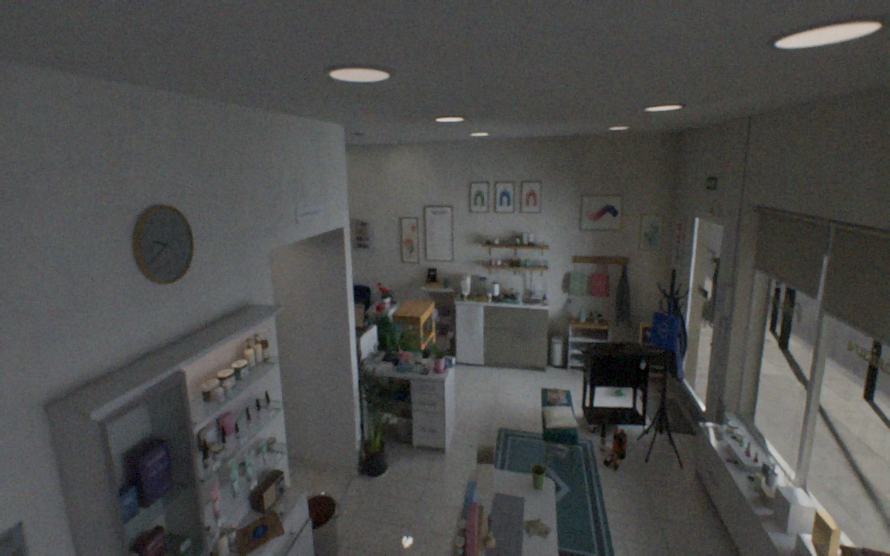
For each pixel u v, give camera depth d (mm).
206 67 1597
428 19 1134
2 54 1361
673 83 2171
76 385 1672
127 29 1155
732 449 3699
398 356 4887
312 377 4334
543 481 3060
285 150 3011
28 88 1492
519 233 6670
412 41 1330
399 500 4073
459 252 6973
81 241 1677
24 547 1509
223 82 1874
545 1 1029
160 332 2041
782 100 2921
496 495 2936
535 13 1109
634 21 1192
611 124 4472
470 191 6731
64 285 1621
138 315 1926
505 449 4755
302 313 4227
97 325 1746
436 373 4649
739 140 4138
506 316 6454
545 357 6412
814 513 2854
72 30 1152
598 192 6270
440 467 4505
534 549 2523
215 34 1215
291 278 4187
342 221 3916
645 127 4986
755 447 3804
